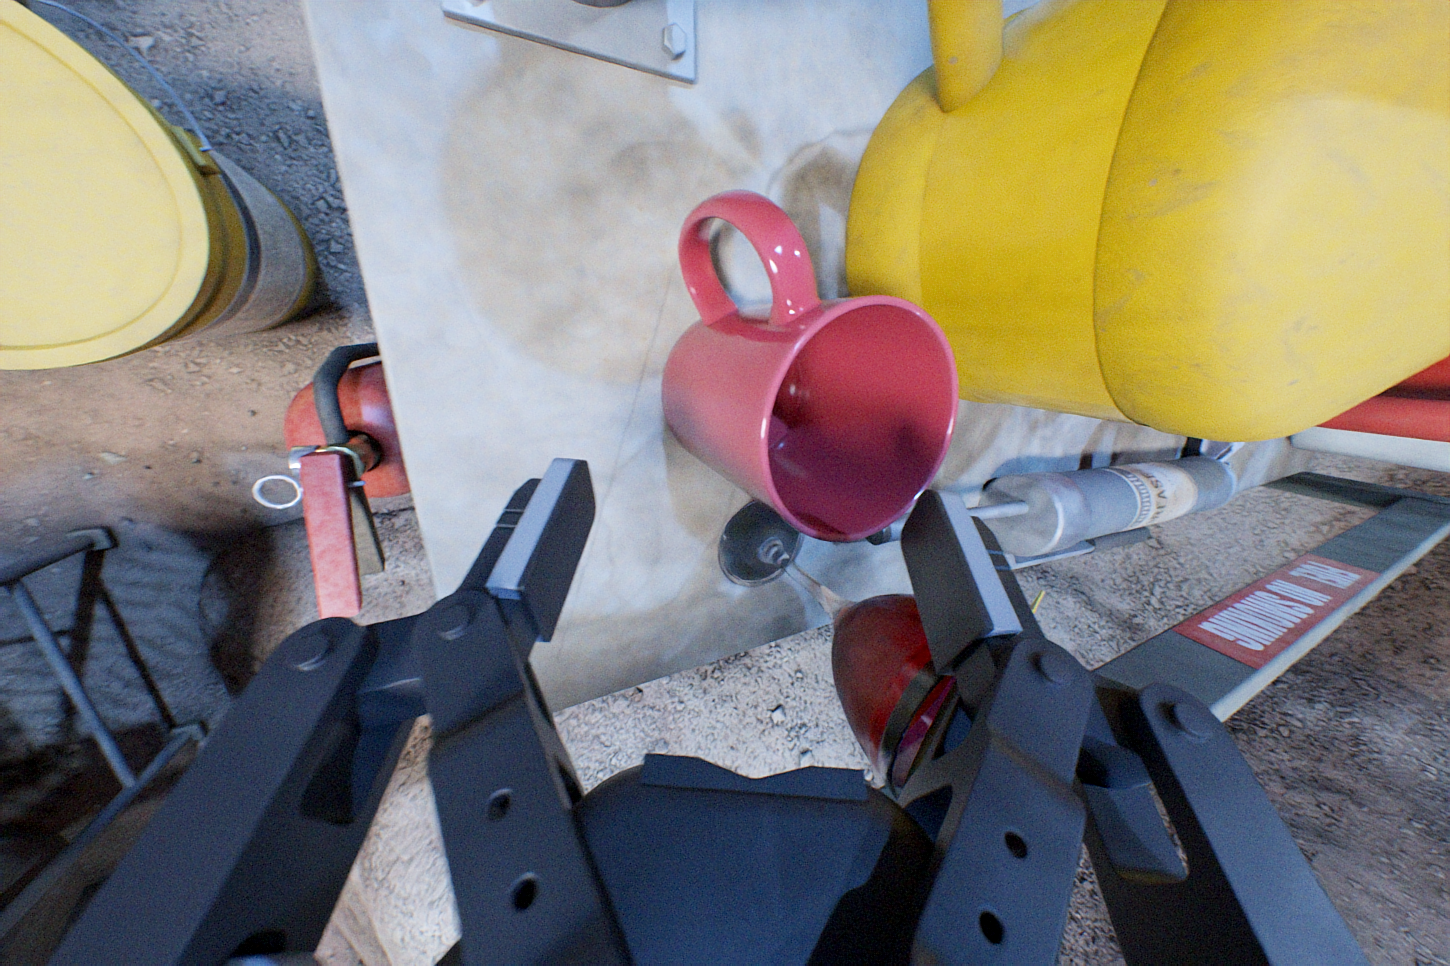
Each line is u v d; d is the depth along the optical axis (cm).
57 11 55.4
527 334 17.5
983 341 18.0
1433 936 65.5
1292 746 93.9
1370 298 10.7
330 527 30.8
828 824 5.5
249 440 75.3
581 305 18.0
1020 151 14.3
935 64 15.8
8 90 35.6
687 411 17.3
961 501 10.0
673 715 75.1
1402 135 9.2
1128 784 7.4
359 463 33.7
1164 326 12.5
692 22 16.4
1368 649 111.7
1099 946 61.4
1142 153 11.5
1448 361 25.1
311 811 6.6
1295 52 9.3
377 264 14.9
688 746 72.3
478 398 17.4
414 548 83.0
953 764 6.5
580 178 16.7
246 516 78.1
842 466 19.3
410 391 16.4
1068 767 6.1
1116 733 7.0
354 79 13.4
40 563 62.5
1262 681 29.3
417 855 58.6
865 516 16.1
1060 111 13.2
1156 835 7.2
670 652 25.5
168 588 76.5
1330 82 9.2
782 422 23.5
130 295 41.6
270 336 72.6
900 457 17.2
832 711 80.8
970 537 9.2
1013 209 14.7
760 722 76.3
